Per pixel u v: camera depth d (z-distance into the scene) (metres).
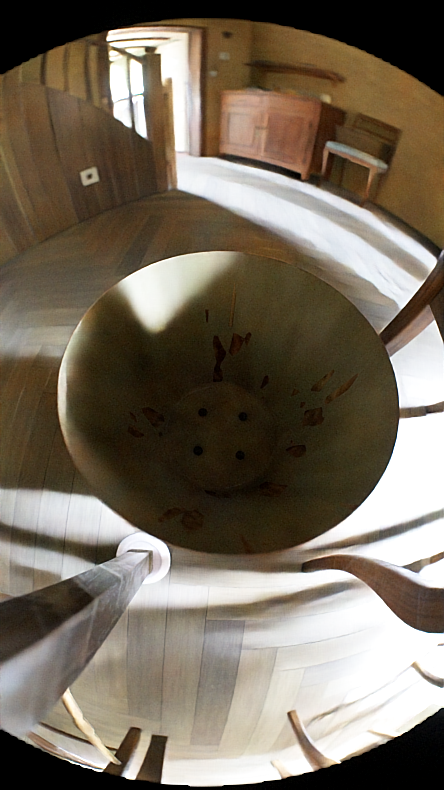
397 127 0.564
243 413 0.538
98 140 0.642
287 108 0.871
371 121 0.680
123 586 0.223
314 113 0.792
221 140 1.547
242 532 0.236
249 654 0.321
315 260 0.818
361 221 1.095
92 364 0.304
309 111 0.796
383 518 0.437
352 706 0.176
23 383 0.577
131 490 0.258
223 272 0.360
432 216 1.034
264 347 0.469
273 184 1.278
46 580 0.375
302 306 0.361
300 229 0.939
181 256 0.325
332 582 0.385
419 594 0.119
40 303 0.713
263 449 0.505
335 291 0.304
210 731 0.186
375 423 0.258
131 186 0.991
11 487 0.458
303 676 0.277
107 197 0.966
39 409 0.545
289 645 0.325
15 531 0.415
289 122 1.001
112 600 0.183
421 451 0.500
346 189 1.477
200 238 0.860
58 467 0.486
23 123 0.309
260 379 0.527
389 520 0.434
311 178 1.506
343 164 1.229
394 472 0.482
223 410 0.542
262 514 0.299
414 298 0.247
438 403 0.499
